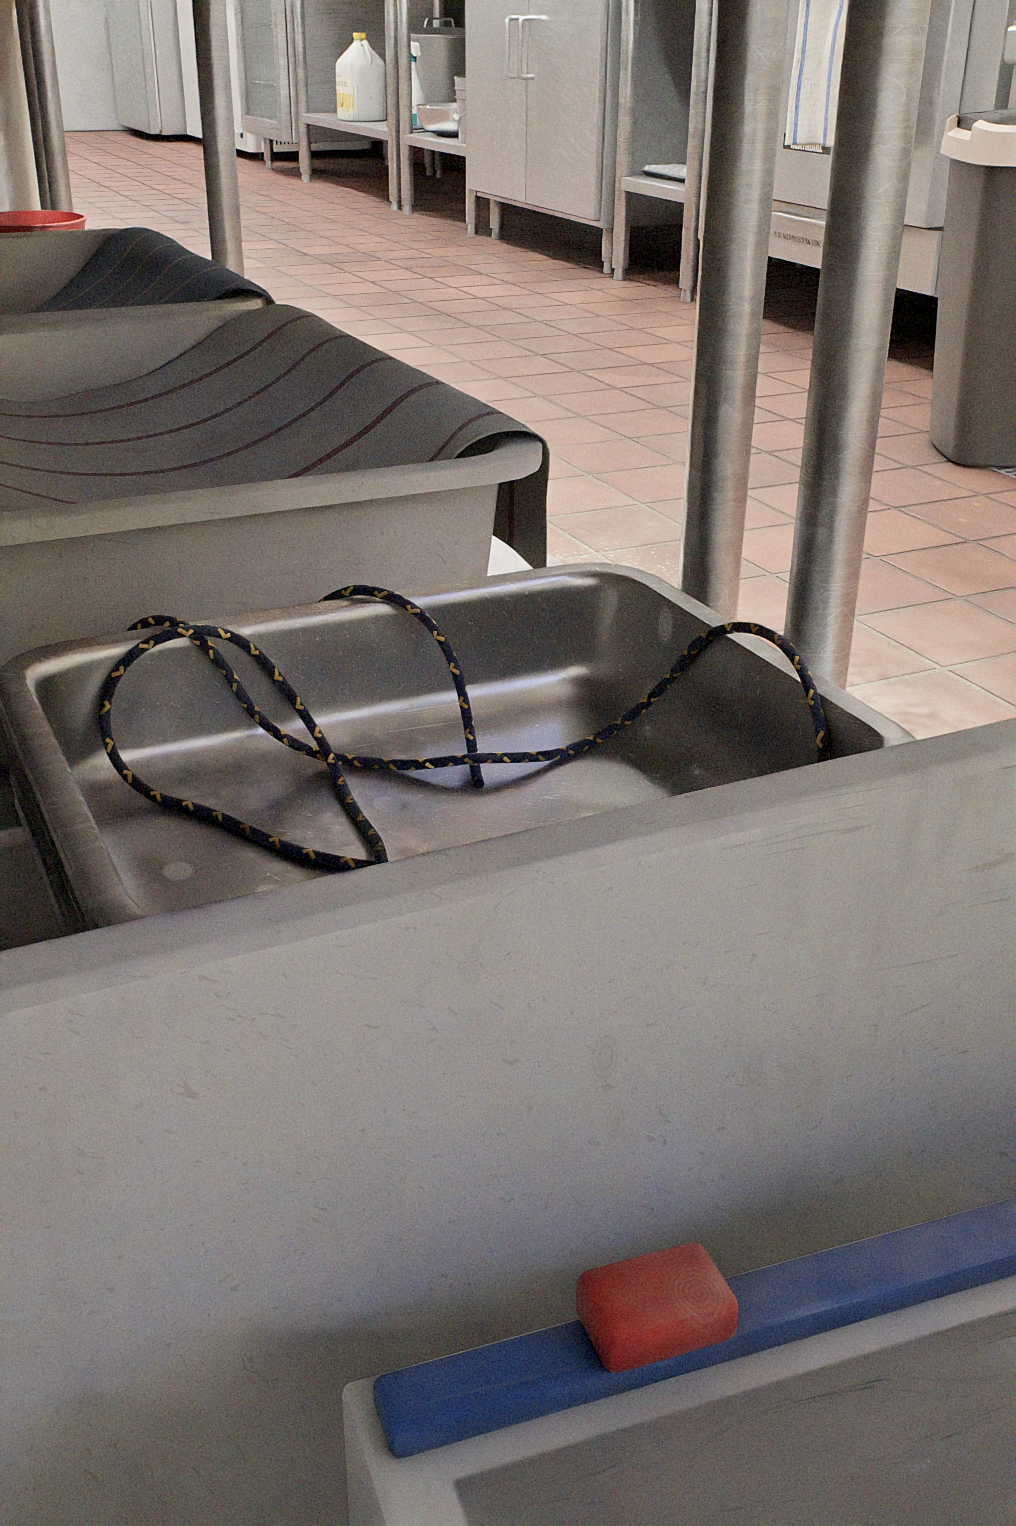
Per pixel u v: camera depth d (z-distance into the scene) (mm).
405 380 1036
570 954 413
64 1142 363
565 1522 278
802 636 871
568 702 762
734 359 901
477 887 394
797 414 2579
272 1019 377
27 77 2782
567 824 422
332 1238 410
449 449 921
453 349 3033
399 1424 287
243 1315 405
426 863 402
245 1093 381
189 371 1234
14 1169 358
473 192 4500
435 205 5213
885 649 1633
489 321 3306
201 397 1187
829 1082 477
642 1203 458
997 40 2529
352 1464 305
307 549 860
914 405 2654
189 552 828
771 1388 306
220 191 1813
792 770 453
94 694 666
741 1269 483
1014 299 2158
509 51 3963
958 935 481
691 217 3467
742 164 850
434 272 3904
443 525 892
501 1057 414
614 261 3804
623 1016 429
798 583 861
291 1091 387
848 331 788
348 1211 409
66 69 7820
